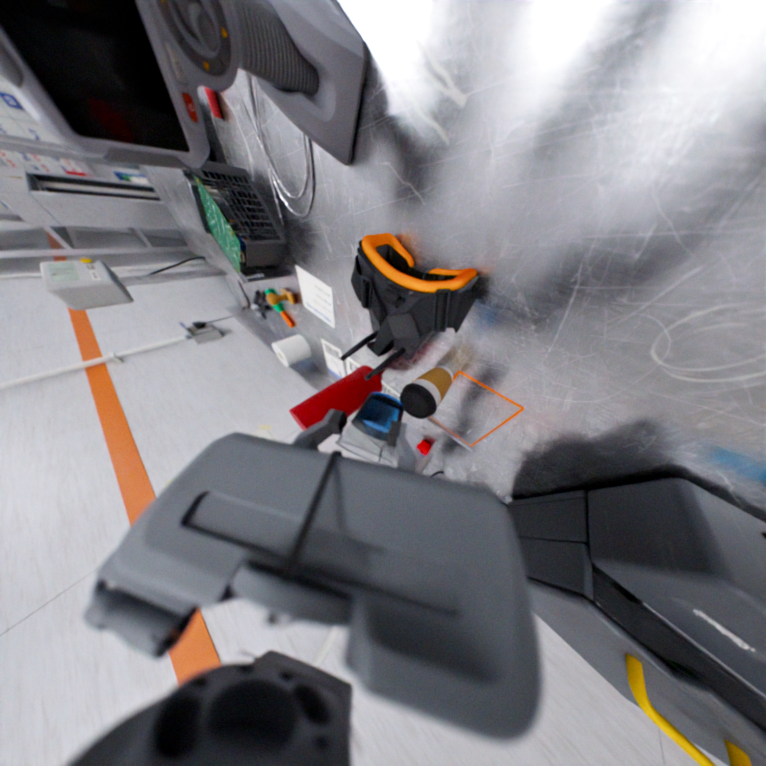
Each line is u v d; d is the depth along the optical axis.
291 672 0.076
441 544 0.077
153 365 0.726
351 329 0.422
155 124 0.134
